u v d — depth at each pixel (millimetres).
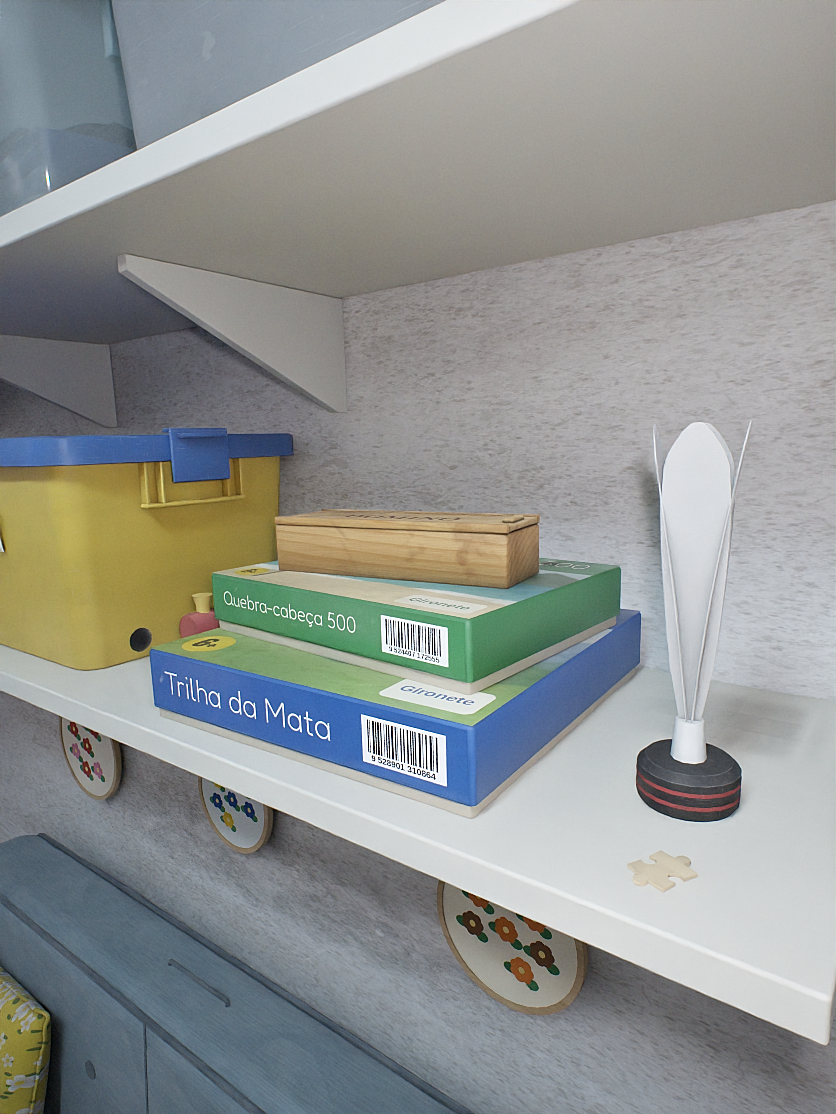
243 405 835
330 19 341
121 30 434
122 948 957
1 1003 966
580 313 570
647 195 433
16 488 606
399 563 481
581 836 338
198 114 409
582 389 579
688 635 351
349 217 459
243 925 1007
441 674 392
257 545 738
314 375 692
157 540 641
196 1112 779
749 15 249
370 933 843
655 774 355
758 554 517
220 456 660
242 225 470
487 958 717
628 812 359
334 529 503
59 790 1314
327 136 337
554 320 584
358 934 857
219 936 1051
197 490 668
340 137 339
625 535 576
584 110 318
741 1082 588
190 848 1063
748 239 490
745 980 254
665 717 478
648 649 579
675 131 343
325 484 774
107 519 599
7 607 672
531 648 425
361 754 389
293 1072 761
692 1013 605
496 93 300
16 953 1044
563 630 454
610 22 251
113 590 613
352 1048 799
